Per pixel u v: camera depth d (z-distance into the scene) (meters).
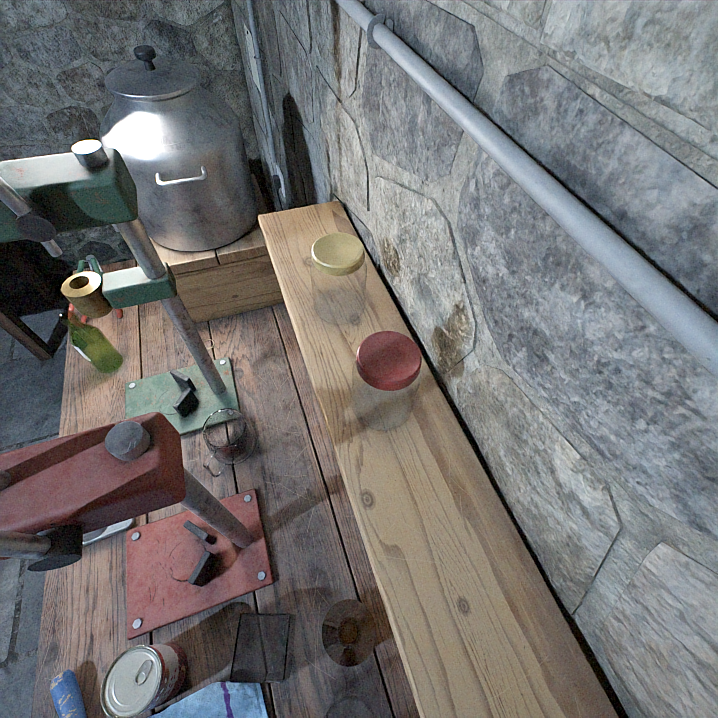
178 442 0.382
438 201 0.413
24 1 1.353
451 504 0.428
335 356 0.538
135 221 0.510
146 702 0.507
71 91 1.572
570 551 0.347
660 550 0.258
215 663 0.615
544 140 0.258
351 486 0.437
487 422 0.432
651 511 0.258
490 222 0.332
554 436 0.328
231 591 0.658
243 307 1.009
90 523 0.329
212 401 0.861
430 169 0.408
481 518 0.420
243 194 0.830
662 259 0.206
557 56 0.237
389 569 0.391
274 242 0.672
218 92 1.735
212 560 0.661
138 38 1.517
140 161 0.689
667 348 0.215
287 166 1.273
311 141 0.873
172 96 0.662
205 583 0.664
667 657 0.277
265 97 1.238
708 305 0.191
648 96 0.195
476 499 0.431
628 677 0.323
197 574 0.628
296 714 0.583
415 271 0.508
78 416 0.849
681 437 0.221
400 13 0.383
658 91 0.188
